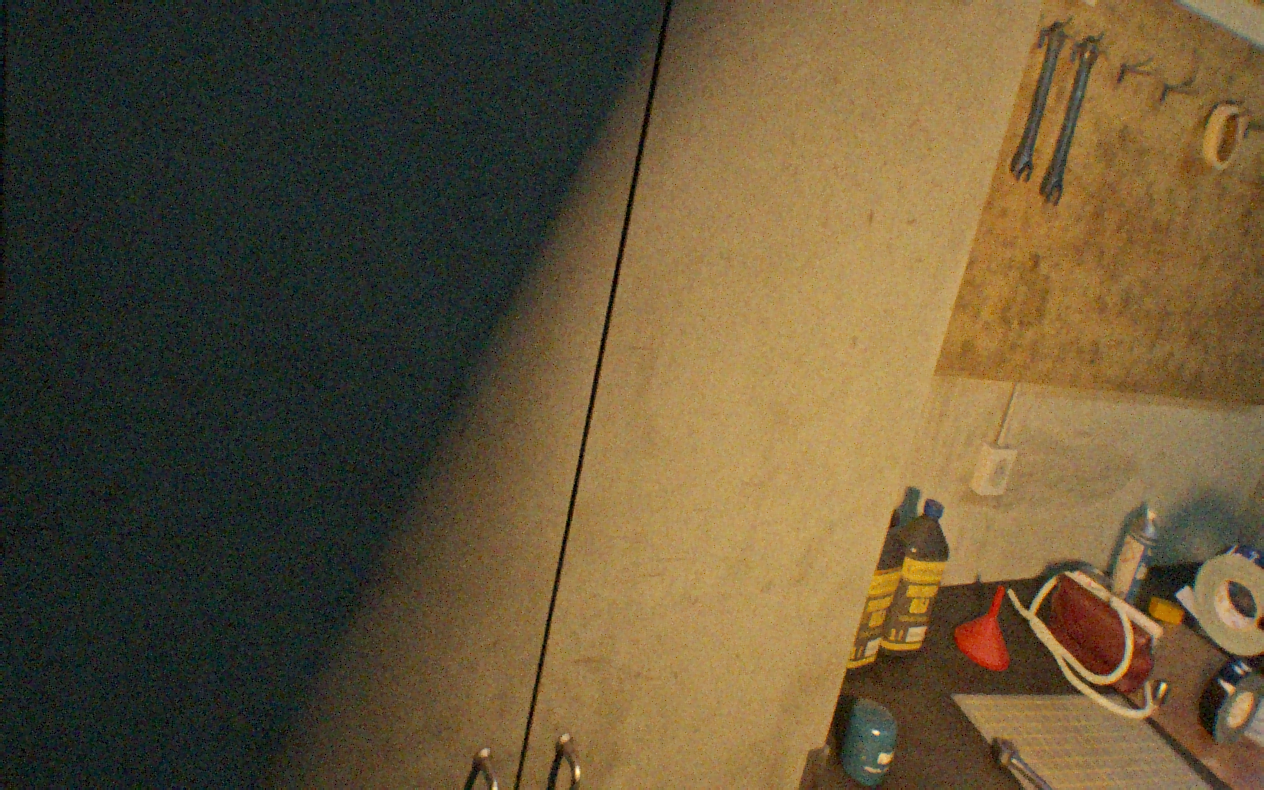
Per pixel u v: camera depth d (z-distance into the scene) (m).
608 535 0.913
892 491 1.112
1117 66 1.753
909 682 1.691
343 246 0.691
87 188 0.598
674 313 0.863
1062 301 1.908
